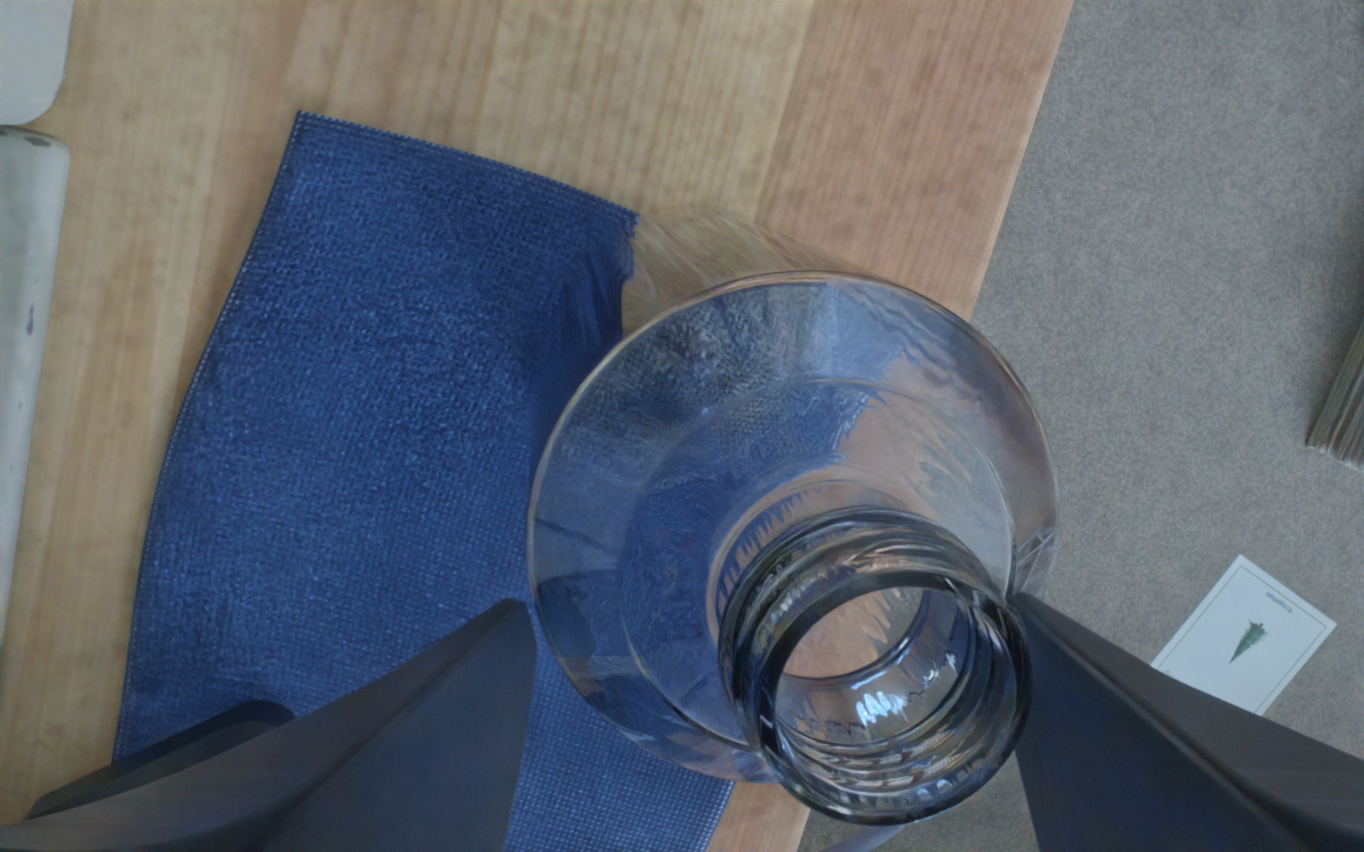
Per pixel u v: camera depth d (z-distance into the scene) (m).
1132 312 1.083
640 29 0.247
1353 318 1.115
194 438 0.256
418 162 0.247
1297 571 1.182
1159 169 1.050
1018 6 0.257
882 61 0.256
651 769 0.292
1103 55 1.016
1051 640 0.122
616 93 0.250
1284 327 1.108
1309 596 1.192
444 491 0.267
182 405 0.254
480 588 0.275
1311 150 1.064
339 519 0.266
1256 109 1.047
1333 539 1.178
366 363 0.257
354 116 0.244
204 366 0.252
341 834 0.087
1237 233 1.076
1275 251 1.086
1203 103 1.039
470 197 0.250
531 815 0.292
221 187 0.245
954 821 1.207
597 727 0.288
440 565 0.272
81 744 0.273
